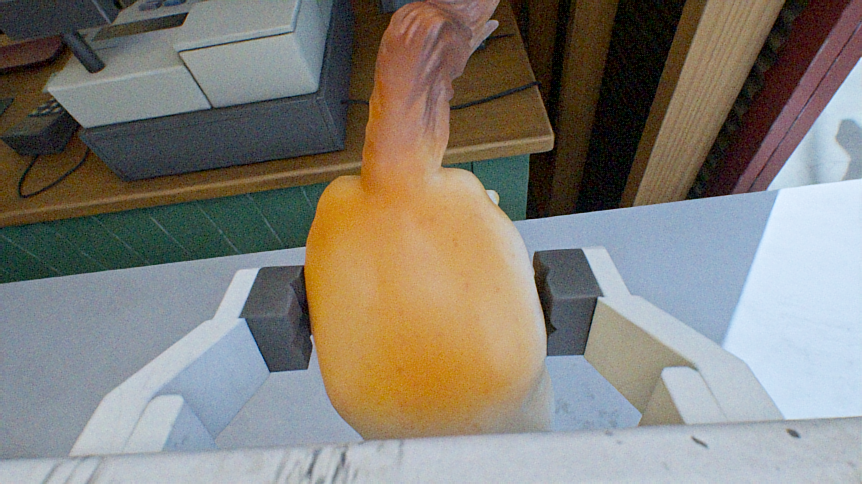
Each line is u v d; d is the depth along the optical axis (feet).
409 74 0.288
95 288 2.156
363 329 0.270
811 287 1.663
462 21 0.404
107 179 2.345
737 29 1.690
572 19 3.193
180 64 1.835
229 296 0.294
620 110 3.291
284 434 1.621
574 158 4.263
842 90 6.061
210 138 2.089
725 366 0.223
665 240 1.867
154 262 2.823
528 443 0.176
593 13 3.125
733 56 1.783
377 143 0.277
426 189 0.278
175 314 2.000
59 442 1.725
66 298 2.145
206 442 0.247
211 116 1.990
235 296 0.294
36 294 2.188
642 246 1.866
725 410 0.205
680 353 0.232
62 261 2.761
